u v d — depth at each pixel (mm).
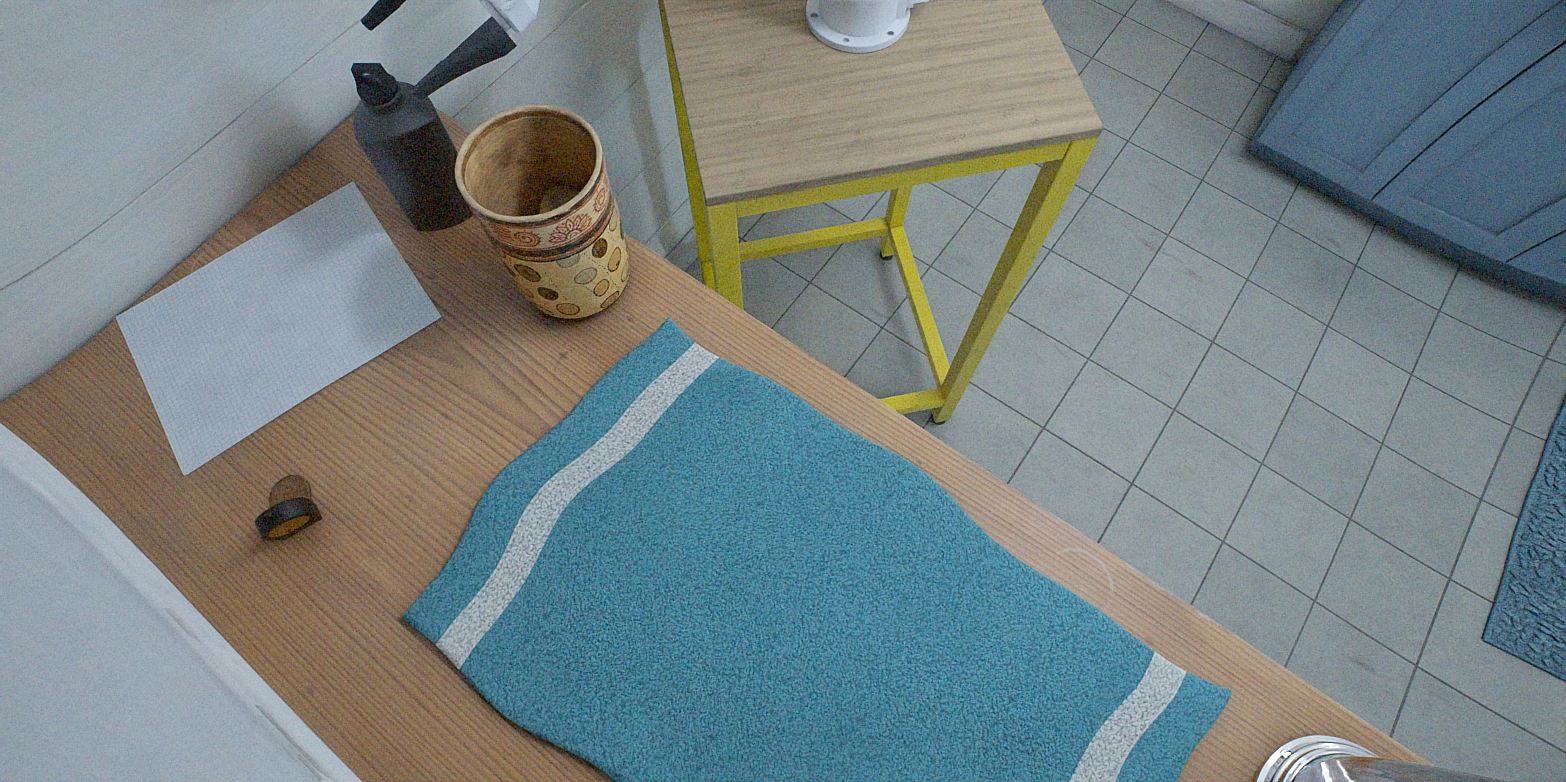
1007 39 977
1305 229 1942
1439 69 1577
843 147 910
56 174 718
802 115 929
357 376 796
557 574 709
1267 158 2019
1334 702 664
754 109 934
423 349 808
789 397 776
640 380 785
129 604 259
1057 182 998
